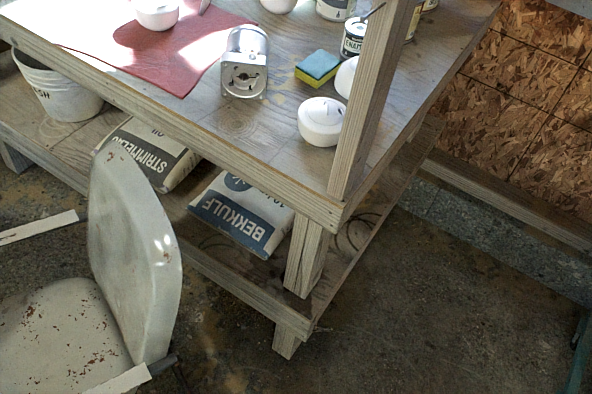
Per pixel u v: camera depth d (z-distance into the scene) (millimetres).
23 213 2020
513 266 2133
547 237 1975
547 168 1890
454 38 1408
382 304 1950
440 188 2085
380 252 2106
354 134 840
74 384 1247
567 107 1703
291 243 1264
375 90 769
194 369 1706
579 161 1801
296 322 1439
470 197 2063
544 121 1780
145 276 1050
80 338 1333
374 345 1838
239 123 1081
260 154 1029
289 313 1428
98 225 1269
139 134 1609
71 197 2099
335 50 1301
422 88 1240
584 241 1902
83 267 1899
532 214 1958
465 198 2056
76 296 1405
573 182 1866
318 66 1195
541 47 1627
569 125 1738
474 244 2178
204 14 1331
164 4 1214
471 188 2043
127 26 1256
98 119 1778
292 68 1230
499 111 1852
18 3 1268
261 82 1104
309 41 1313
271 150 1040
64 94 1631
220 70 1074
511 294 2052
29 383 1226
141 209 1043
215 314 1841
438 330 1909
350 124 831
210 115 1086
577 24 1523
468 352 1866
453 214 2135
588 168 1798
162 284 997
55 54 1213
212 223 1481
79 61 1167
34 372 1248
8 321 1319
